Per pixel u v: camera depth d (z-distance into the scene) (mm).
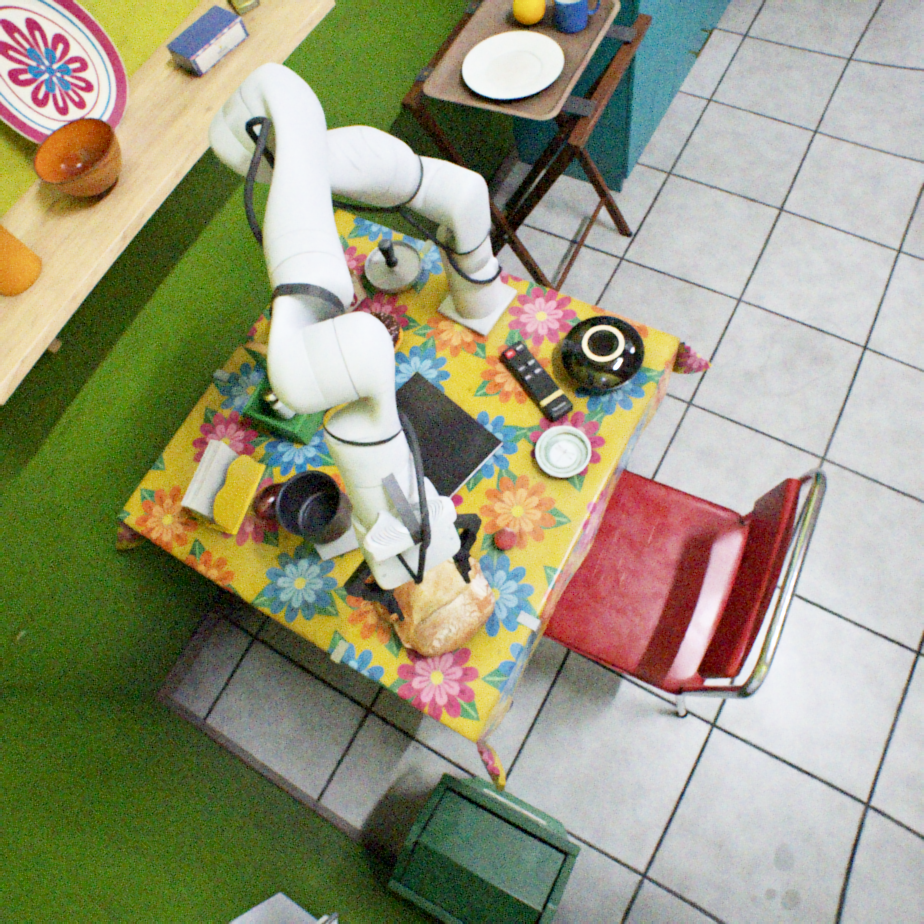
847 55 2433
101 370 1225
